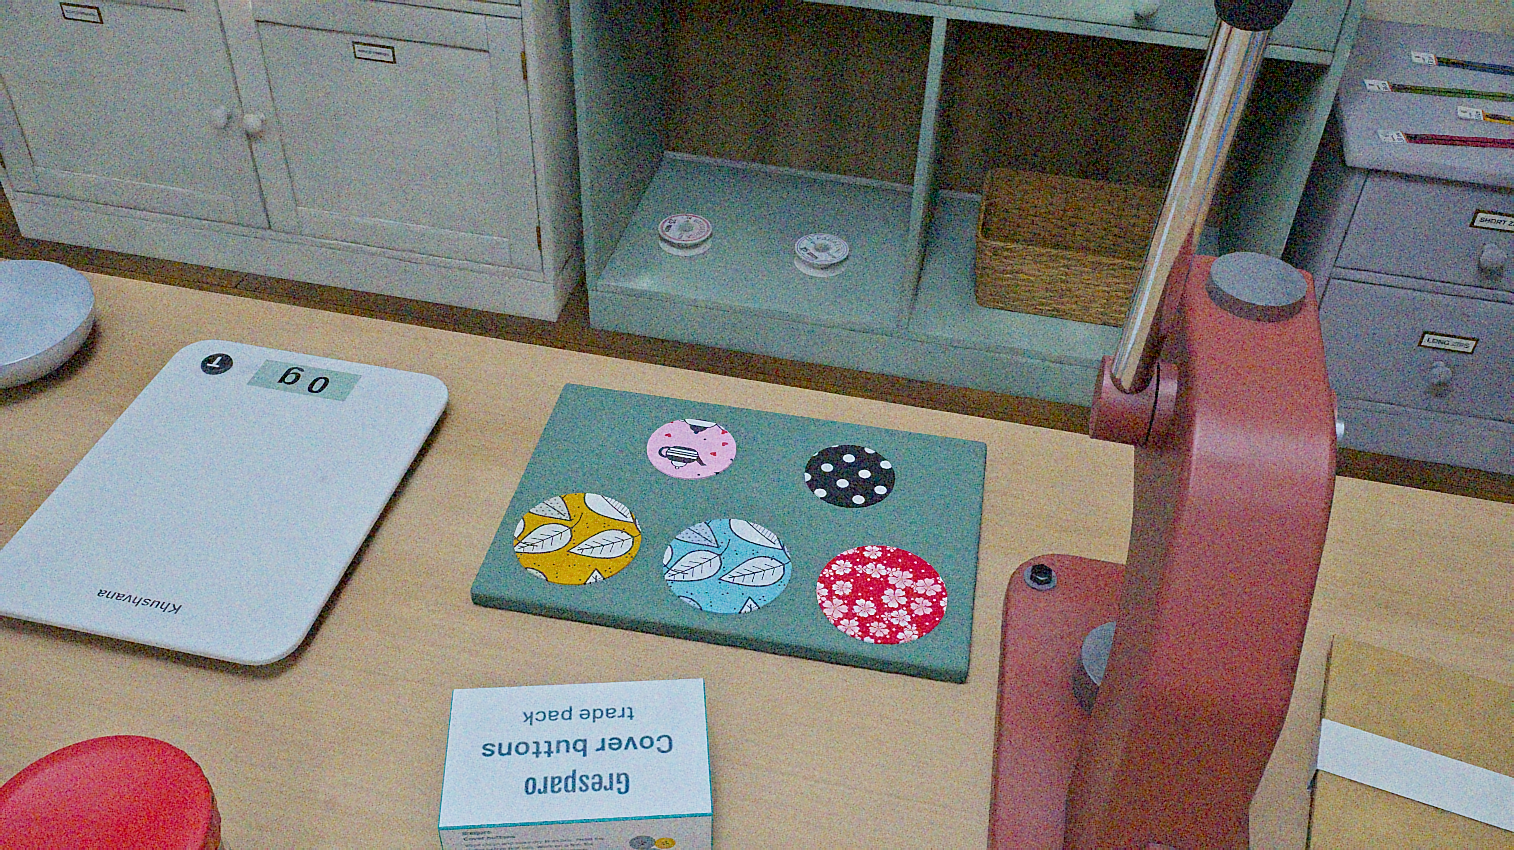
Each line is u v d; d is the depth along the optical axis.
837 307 2.265
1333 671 0.661
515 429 0.799
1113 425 0.485
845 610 0.684
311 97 2.189
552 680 0.662
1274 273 0.495
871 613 0.683
